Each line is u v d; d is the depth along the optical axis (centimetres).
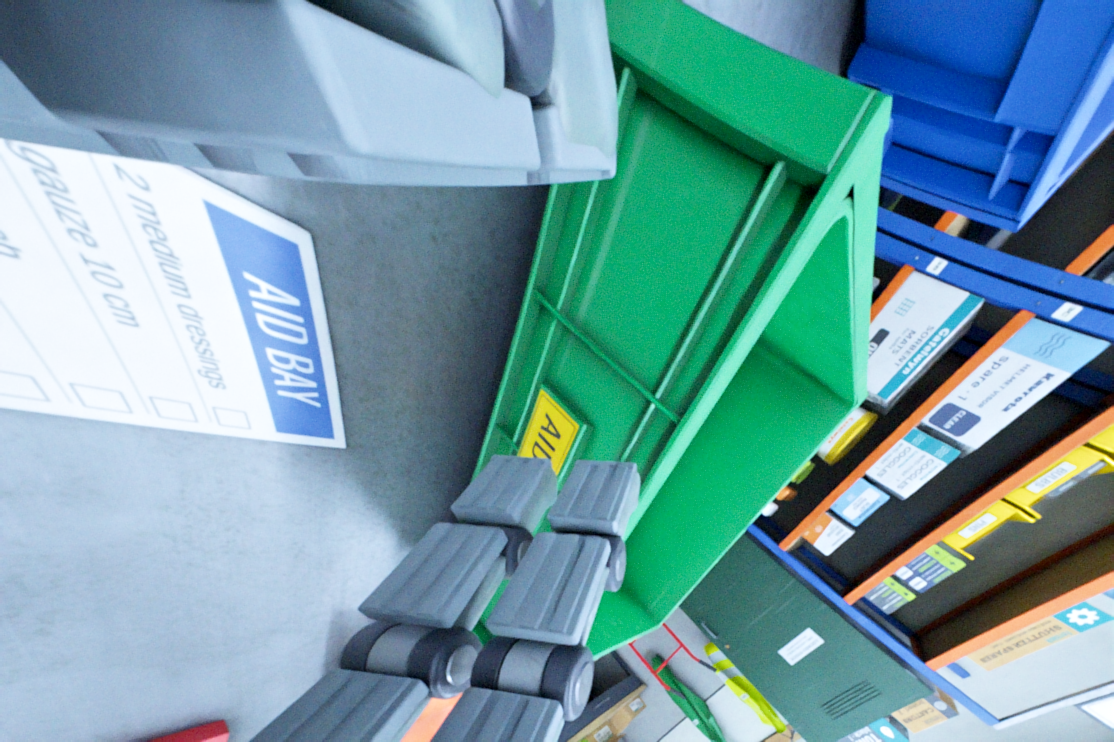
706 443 46.5
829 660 169.3
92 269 16.0
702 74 16.3
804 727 182.4
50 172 14.7
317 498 25.6
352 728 5.8
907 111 29.8
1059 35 22.2
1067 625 126.6
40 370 17.0
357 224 18.7
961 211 32.4
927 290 131.4
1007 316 156.9
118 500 20.8
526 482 9.6
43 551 20.9
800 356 34.7
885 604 151.3
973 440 129.9
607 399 22.4
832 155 14.2
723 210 17.3
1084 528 154.8
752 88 15.4
